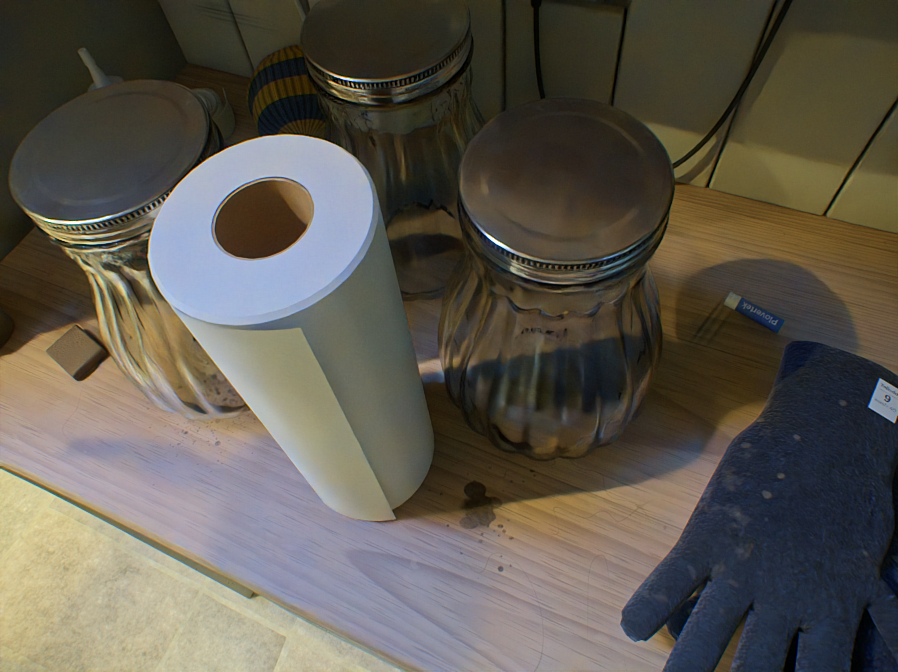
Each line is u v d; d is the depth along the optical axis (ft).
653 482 1.311
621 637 1.162
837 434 1.162
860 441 1.153
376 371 0.898
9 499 4.424
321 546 1.288
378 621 1.206
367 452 1.051
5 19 1.694
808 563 1.058
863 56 1.311
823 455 1.144
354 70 1.112
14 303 1.690
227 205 0.796
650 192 0.912
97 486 1.393
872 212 1.582
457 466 1.358
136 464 1.415
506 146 0.984
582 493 1.309
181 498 1.365
